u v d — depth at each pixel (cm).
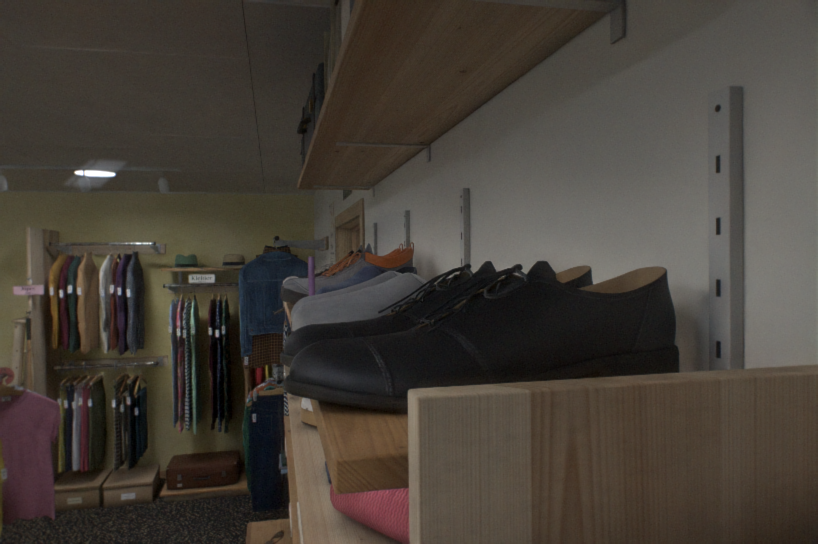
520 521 30.3
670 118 56.5
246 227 529.6
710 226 49.6
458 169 120.9
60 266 458.2
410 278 76.9
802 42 42.4
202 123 262.2
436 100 102.0
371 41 74.1
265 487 417.3
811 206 41.9
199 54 175.2
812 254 41.9
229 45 168.1
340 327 56.1
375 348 43.8
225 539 400.8
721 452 32.8
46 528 420.9
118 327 455.7
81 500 452.8
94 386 466.9
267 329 412.2
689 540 32.5
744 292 48.0
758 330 46.7
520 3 62.6
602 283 54.2
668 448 32.1
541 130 83.5
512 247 94.3
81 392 472.8
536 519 30.5
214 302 496.5
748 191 47.4
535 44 75.8
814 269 41.7
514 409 30.1
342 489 32.4
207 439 525.2
